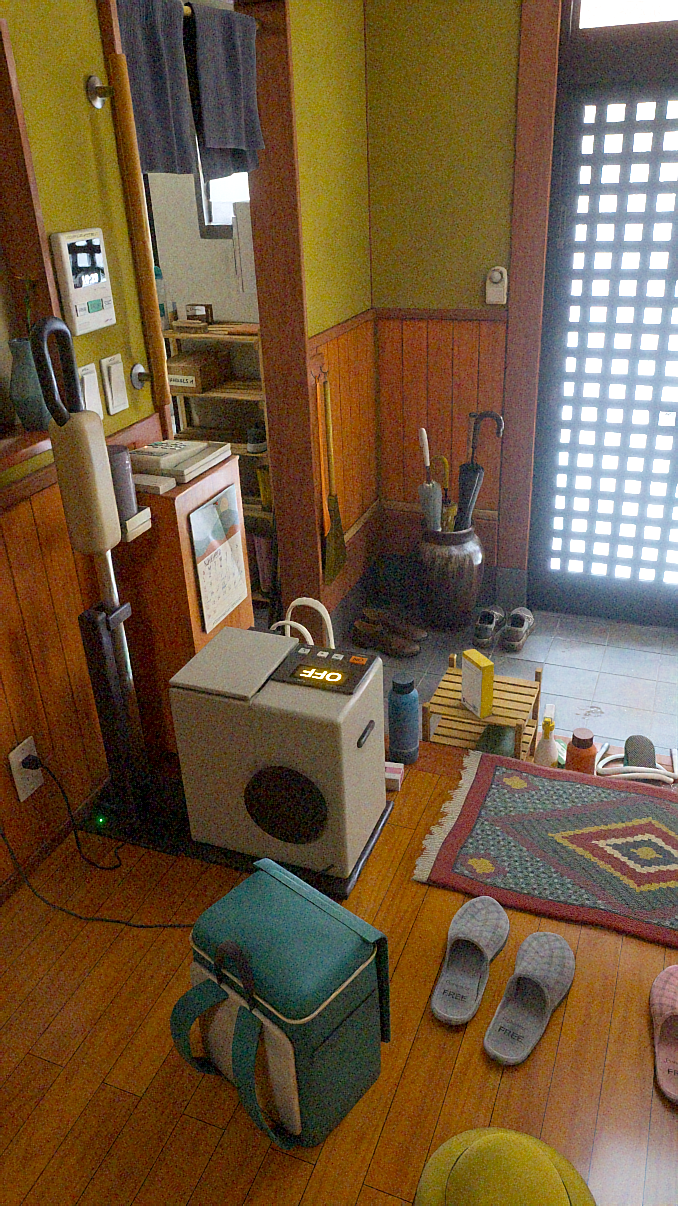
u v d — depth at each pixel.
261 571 3.665
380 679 1.795
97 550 1.650
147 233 1.829
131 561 1.924
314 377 2.820
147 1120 1.377
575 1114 1.357
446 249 3.114
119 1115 1.386
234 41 2.243
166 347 3.695
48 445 1.684
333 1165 1.304
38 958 1.666
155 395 2.059
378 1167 1.299
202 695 1.698
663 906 1.707
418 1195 1.253
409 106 2.954
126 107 1.718
